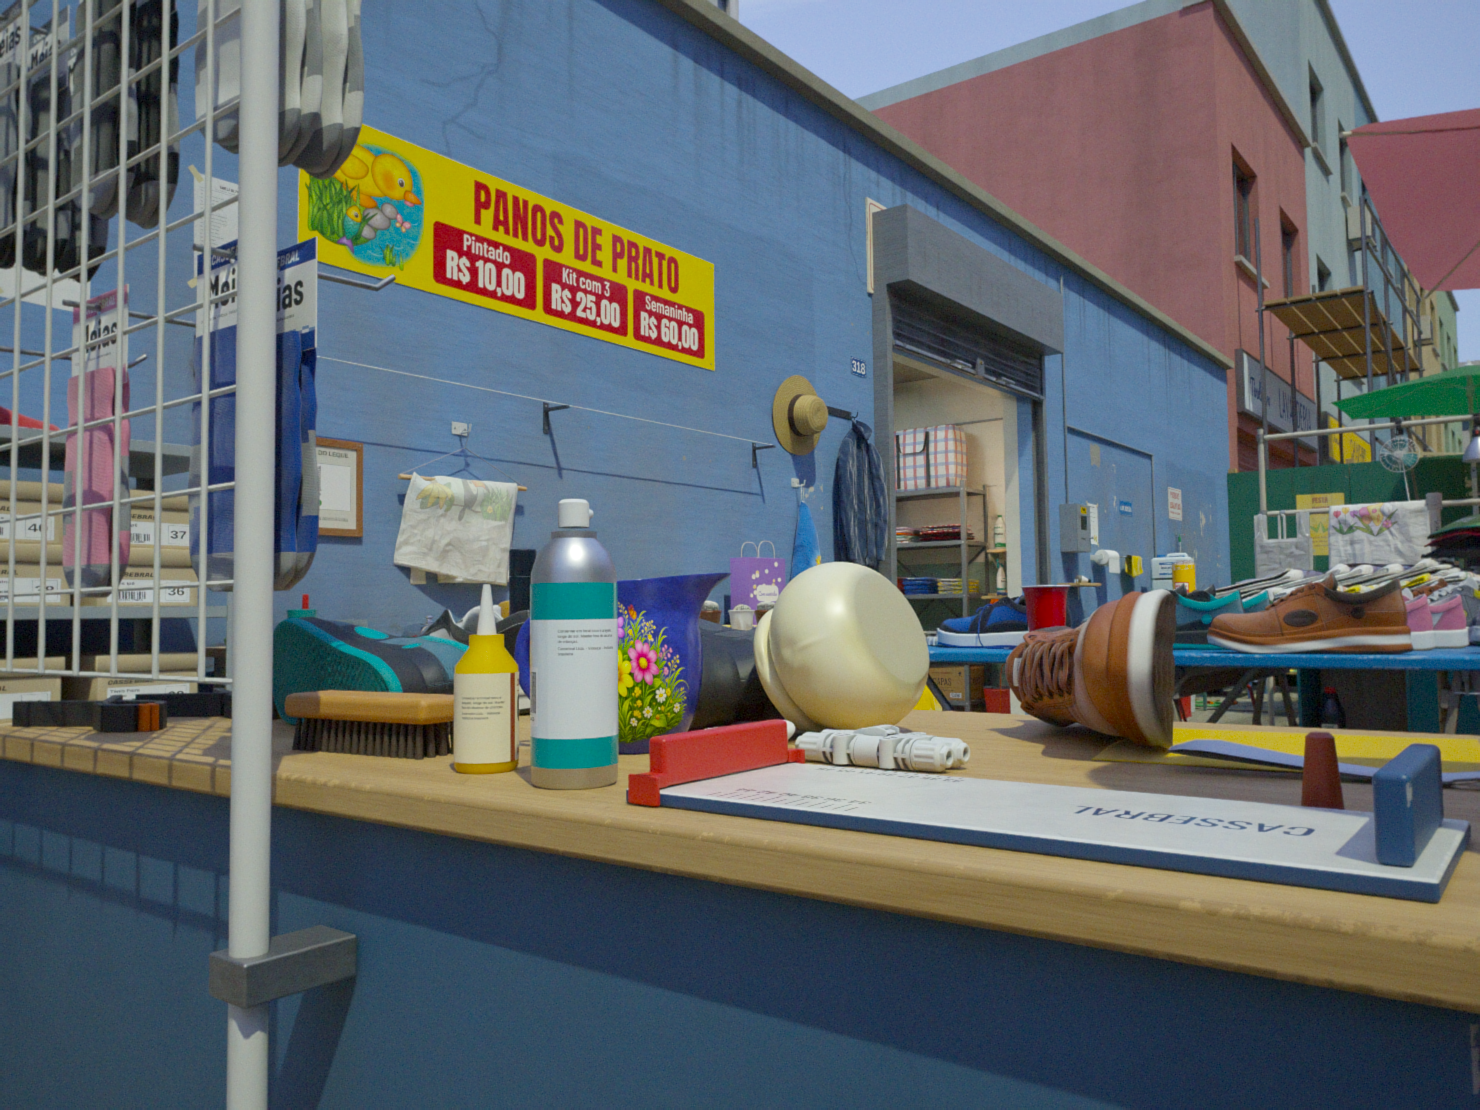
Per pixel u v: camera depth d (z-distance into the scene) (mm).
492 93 3771
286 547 731
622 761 738
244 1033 629
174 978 813
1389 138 3231
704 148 4692
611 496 4147
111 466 827
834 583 836
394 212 3430
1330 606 1773
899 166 6067
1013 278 6694
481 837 584
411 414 3451
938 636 2372
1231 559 11359
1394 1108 348
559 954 574
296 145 764
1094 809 493
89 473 836
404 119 3479
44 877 955
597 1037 555
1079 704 754
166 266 2867
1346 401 7936
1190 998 386
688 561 4487
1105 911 385
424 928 641
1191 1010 385
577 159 4083
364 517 3301
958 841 460
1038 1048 418
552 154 3983
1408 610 1855
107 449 828
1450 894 371
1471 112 3059
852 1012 467
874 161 5849
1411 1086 345
